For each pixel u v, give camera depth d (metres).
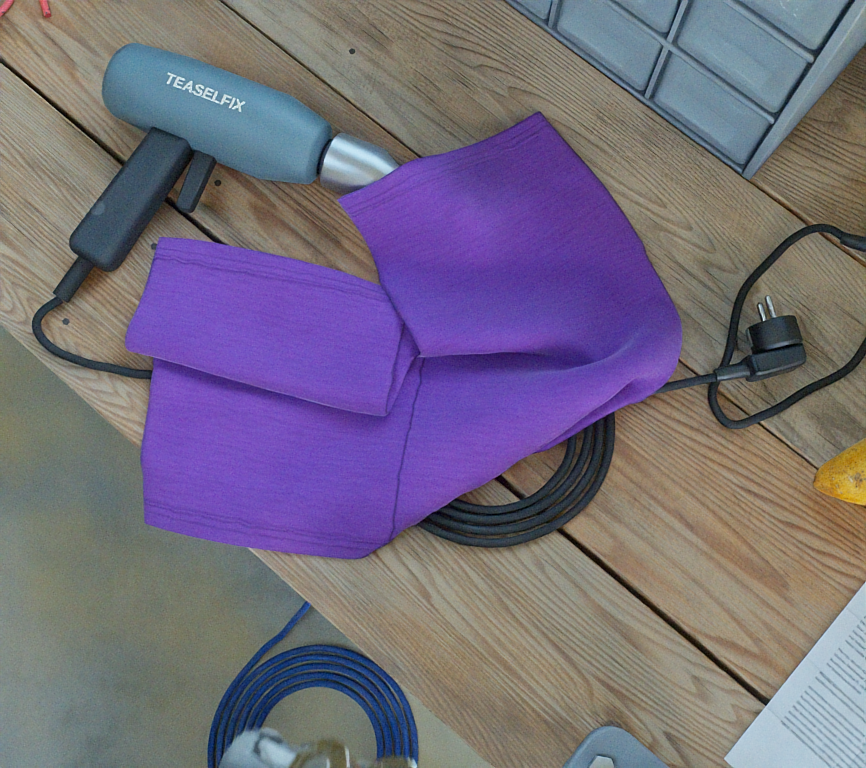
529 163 0.827
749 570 0.746
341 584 0.738
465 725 0.713
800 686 0.723
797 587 0.743
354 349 0.765
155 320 0.771
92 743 1.550
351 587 0.738
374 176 0.772
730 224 0.821
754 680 0.725
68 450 1.672
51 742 1.549
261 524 0.740
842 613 0.738
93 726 1.557
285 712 1.567
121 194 0.778
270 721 1.563
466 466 0.731
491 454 0.732
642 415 0.776
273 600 1.613
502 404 0.738
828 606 0.740
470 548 0.747
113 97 0.787
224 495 0.748
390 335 0.767
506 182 0.814
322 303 0.775
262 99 0.772
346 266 0.805
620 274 0.802
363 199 0.776
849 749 0.712
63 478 1.659
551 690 0.721
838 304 0.804
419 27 0.865
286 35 0.861
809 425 0.777
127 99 0.783
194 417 0.762
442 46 0.861
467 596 0.737
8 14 0.862
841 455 0.741
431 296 0.786
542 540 0.749
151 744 1.551
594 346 0.772
